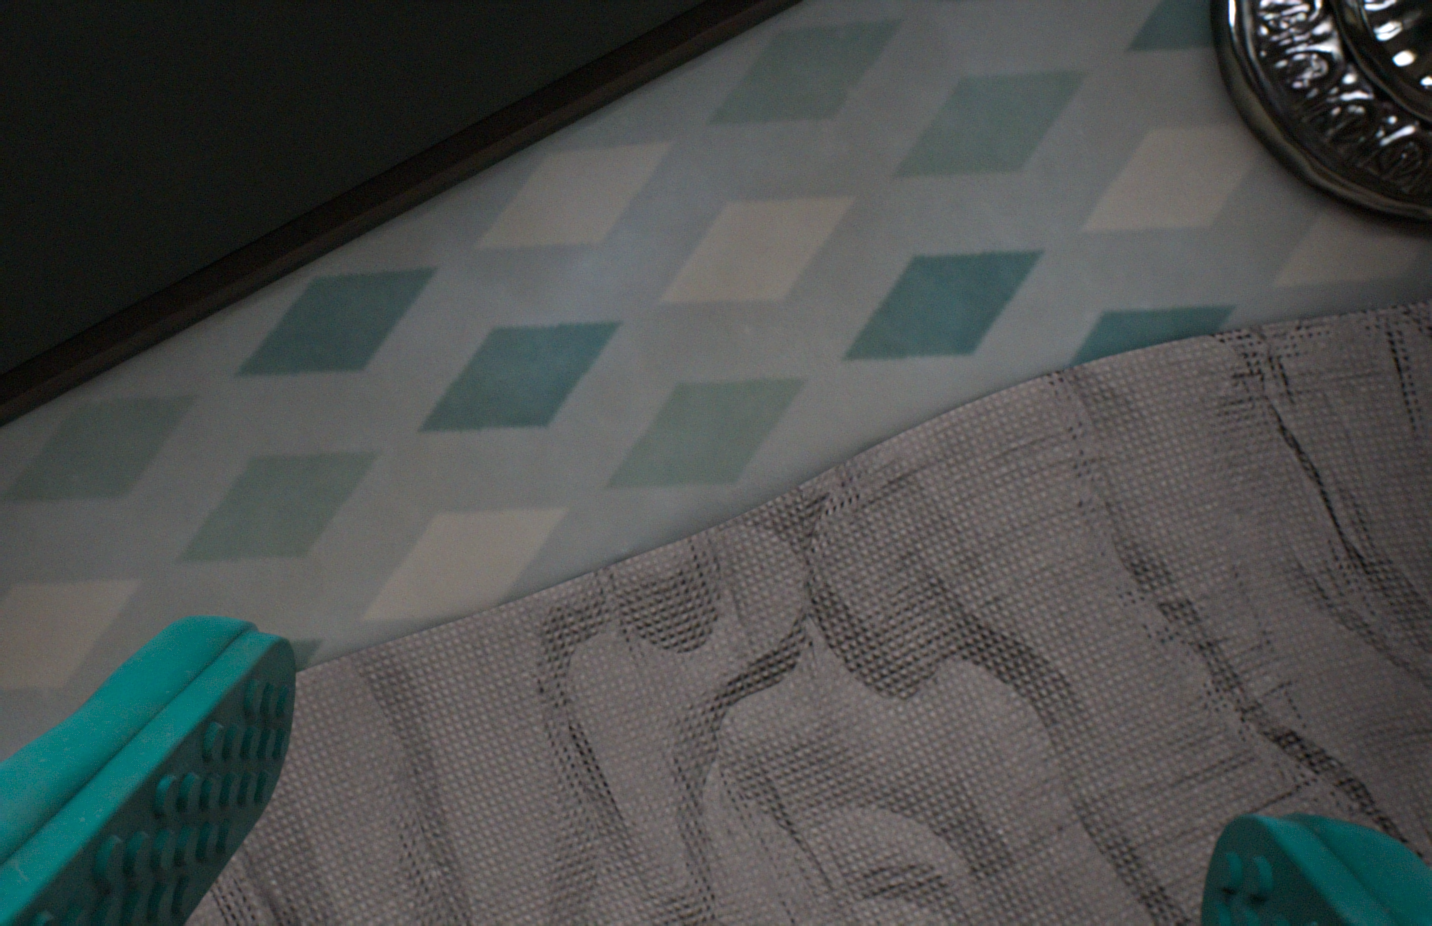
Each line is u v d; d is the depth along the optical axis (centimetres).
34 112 39.3
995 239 20.6
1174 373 20.0
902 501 19.9
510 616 19.9
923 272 20.5
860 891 19.4
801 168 20.8
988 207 20.6
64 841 7.5
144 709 9.2
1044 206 20.6
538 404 20.5
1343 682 19.5
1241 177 20.6
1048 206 20.6
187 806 8.9
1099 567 19.7
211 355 20.8
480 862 19.6
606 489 20.3
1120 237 20.5
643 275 20.7
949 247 20.6
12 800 7.7
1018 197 20.6
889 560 19.9
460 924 19.5
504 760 19.7
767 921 19.4
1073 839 19.4
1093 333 20.4
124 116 42.9
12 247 49.1
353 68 49.6
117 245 55.2
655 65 67.0
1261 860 9.0
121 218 52.3
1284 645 19.6
